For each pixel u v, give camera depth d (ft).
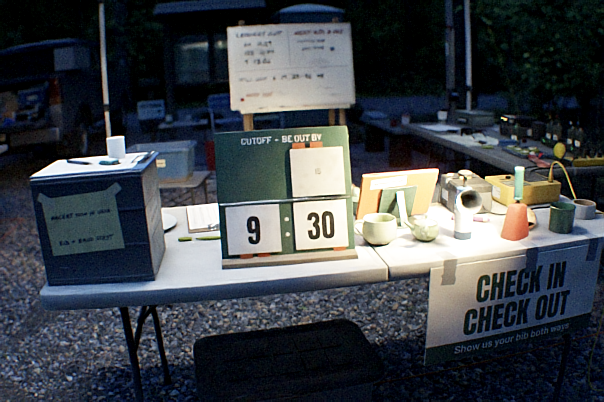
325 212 4.648
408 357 7.314
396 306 8.940
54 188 3.897
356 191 6.042
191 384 6.809
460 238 4.922
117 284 4.157
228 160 4.552
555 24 26.462
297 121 29.807
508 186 5.872
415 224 4.915
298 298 9.429
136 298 4.066
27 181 20.534
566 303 4.900
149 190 4.301
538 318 4.870
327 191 4.632
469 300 4.634
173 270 4.446
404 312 8.706
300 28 12.455
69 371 6.944
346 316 8.702
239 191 4.569
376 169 19.727
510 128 10.929
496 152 9.312
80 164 4.292
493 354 7.218
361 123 31.450
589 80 27.336
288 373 5.333
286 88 12.583
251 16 29.120
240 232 4.543
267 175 4.595
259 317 8.746
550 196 5.974
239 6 27.552
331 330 6.219
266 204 4.600
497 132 11.790
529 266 4.673
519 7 18.337
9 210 15.960
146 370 7.095
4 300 9.203
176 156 11.370
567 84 18.531
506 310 4.754
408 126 12.985
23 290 9.694
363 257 4.618
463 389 6.454
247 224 4.548
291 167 4.590
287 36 12.426
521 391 6.264
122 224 4.063
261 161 4.586
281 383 5.165
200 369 5.389
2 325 8.192
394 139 19.659
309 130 4.630
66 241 4.014
